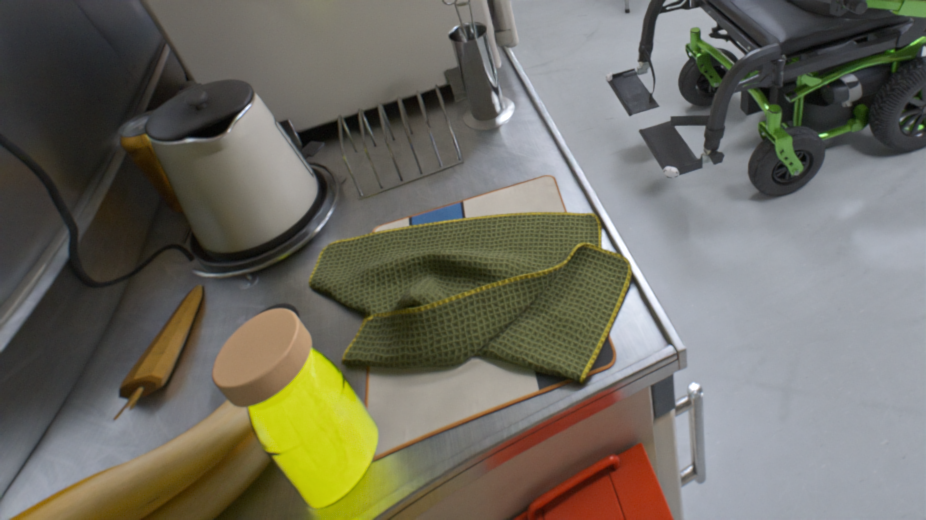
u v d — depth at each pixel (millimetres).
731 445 1345
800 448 1331
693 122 1867
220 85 783
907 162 1975
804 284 1647
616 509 626
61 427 682
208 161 723
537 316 679
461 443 586
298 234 809
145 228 875
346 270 769
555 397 610
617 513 624
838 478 1290
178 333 711
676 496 832
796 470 1302
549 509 633
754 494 1277
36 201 749
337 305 733
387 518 548
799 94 1798
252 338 491
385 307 710
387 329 675
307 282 768
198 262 806
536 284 685
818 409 1387
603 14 3046
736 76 1594
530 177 877
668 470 790
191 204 751
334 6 919
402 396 629
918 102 1893
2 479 651
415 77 1030
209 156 721
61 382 700
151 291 793
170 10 837
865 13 1678
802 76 1766
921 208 1816
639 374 612
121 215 832
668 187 1998
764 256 1735
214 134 840
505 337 657
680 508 854
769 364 1478
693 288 1674
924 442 1335
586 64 2675
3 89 762
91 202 805
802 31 1689
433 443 590
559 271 700
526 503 638
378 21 957
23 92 784
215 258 803
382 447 593
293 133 989
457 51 922
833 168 1989
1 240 702
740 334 1549
